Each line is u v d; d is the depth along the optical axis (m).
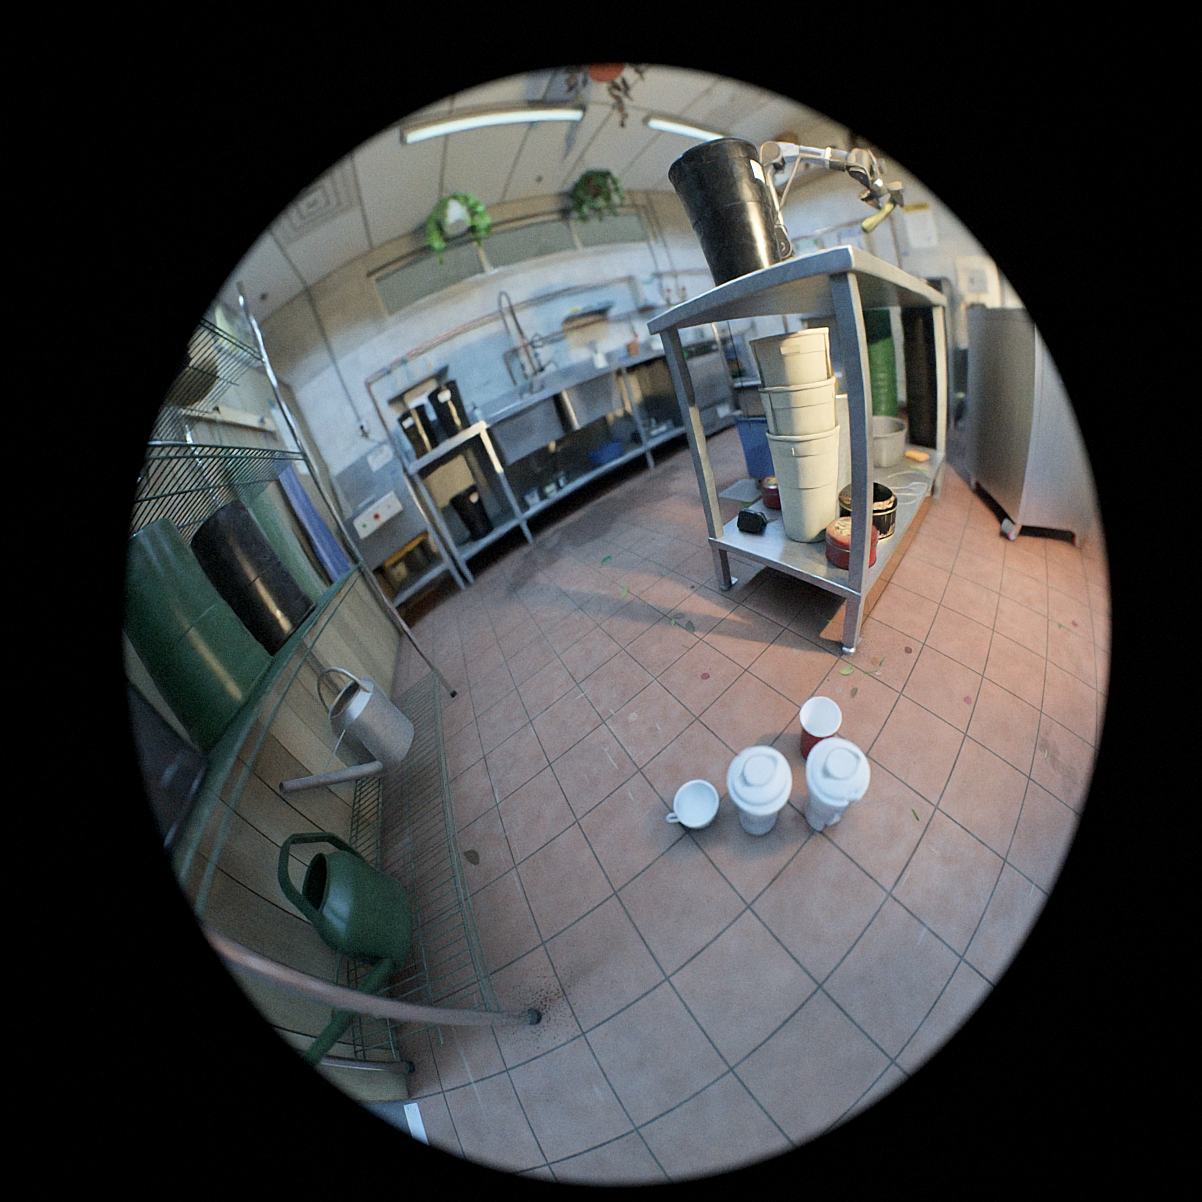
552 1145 0.206
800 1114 0.170
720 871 0.550
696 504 1.850
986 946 0.195
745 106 0.824
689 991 0.400
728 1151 0.157
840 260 0.291
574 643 1.288
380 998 0.204
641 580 1.446
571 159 1.351
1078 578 0.427
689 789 0.668
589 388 2.229
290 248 0.742
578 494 2.993
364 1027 0.325
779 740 0.704
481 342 2.138
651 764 0.794
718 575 1.162
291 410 1.408
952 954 0.230
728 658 0.950
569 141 1.134
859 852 0.454
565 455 2.898
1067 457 0.380
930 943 0.268
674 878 0.573
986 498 0.915
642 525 1.891
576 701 1.053
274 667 0.401
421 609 2.402
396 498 1.830
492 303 2.034
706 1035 0.331
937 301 0.532
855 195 1.165
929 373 0.868
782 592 1.059
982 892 0.261
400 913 0.464
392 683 1.648
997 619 0.579
